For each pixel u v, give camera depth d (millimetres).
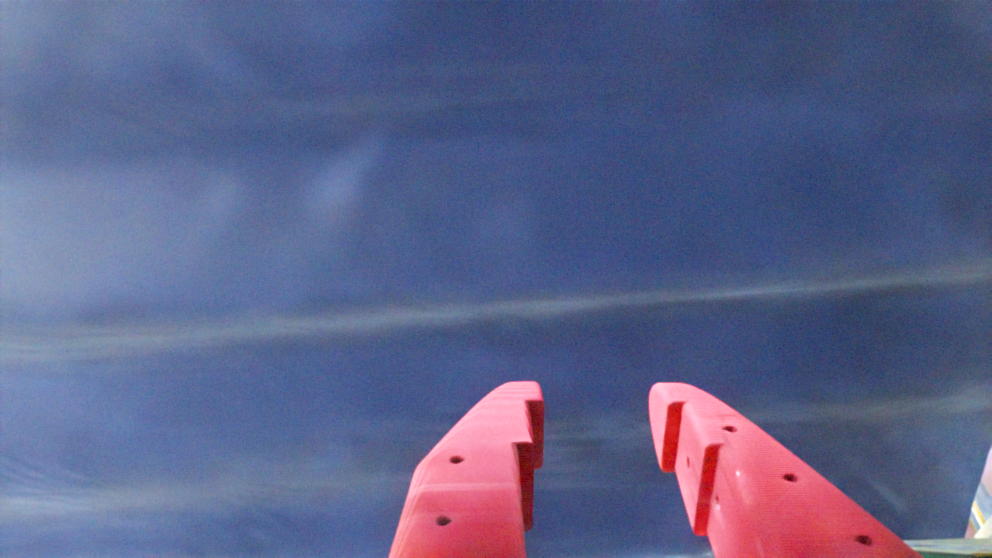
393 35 241
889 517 457
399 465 421
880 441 429
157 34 238
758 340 368
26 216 298
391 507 459
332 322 333
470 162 290
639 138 286
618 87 268
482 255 297
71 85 251
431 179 292
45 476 410
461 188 293
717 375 375
